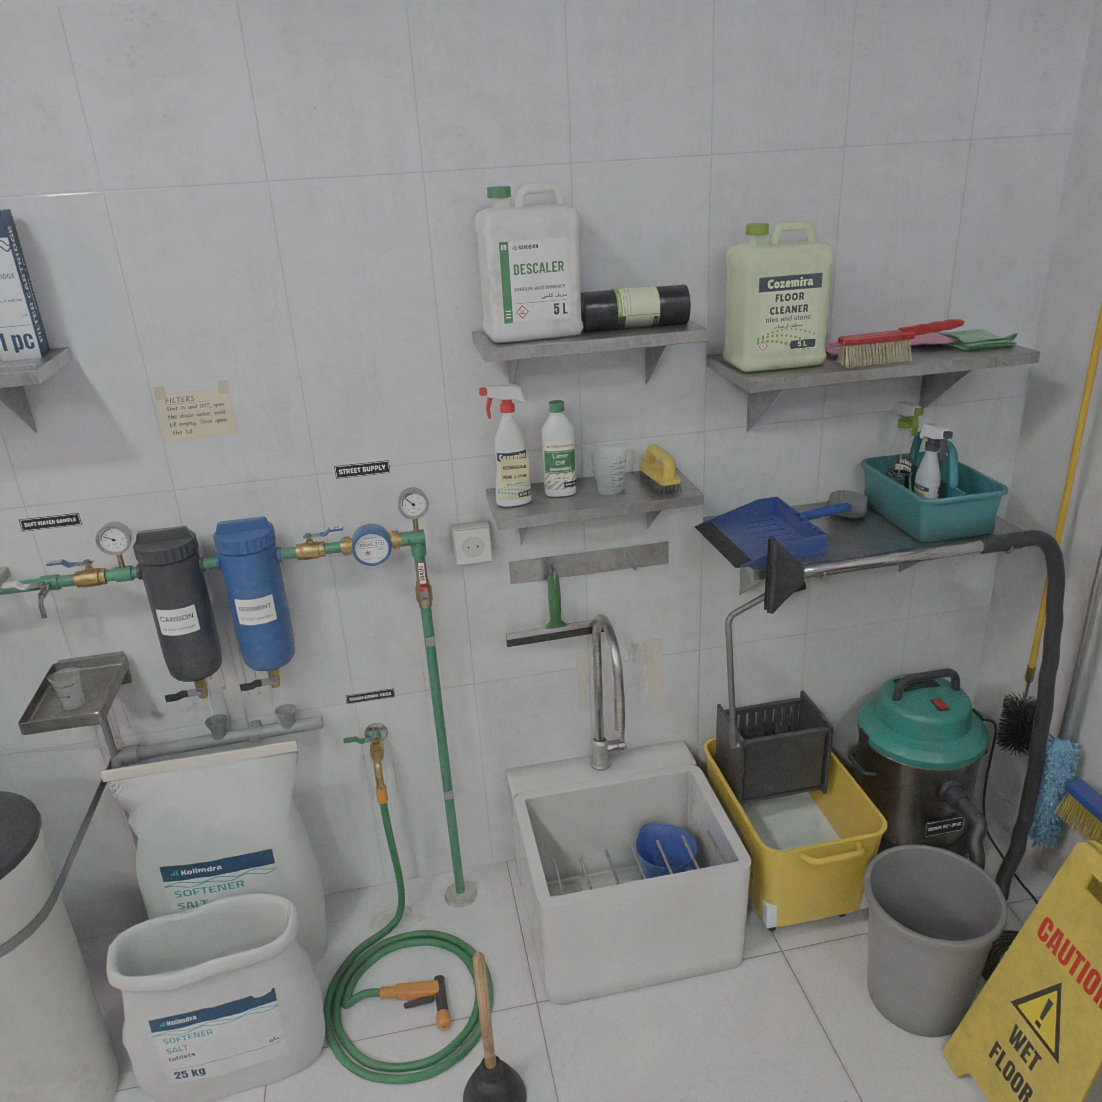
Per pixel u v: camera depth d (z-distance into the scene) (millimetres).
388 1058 1999
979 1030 1847
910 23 1842
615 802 2347
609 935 2031
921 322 2115
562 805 2316
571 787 2316
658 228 1908
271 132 1695
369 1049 2021
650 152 1843
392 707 2252
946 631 2508
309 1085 1950
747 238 1954
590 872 2424
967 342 1963
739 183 1904
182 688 2118
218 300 1794
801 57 1827
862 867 2139
